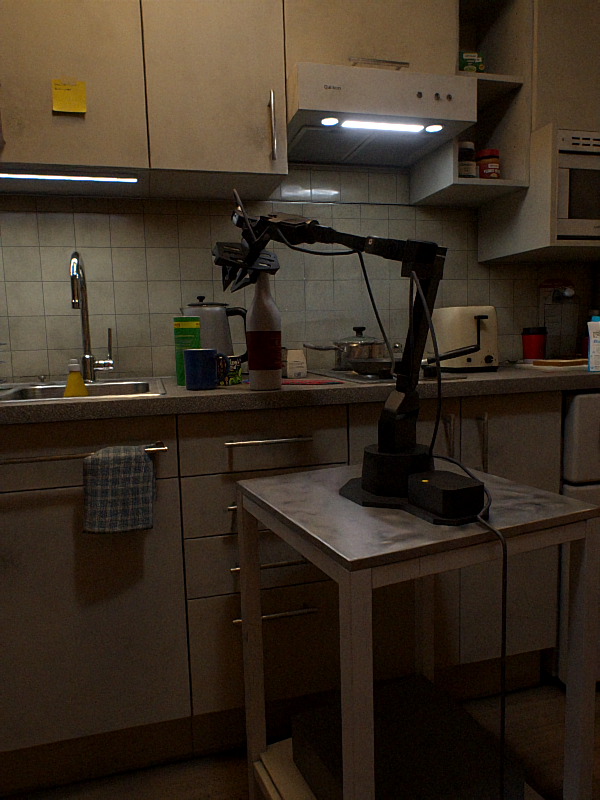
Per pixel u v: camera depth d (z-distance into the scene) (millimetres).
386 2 1561
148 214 1748
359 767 790
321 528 879
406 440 1043
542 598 1571
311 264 1892
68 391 1500
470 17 1911
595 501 1546
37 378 1717
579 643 965
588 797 1000
